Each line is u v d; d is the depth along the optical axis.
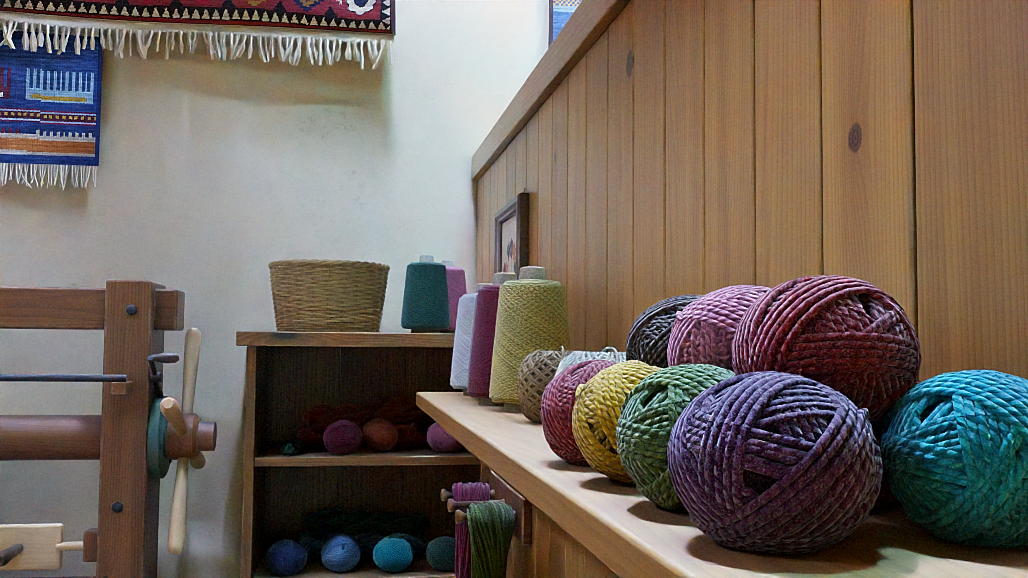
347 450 2.094
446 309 2.191
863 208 0.635
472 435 0.926
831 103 0.679
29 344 2.303
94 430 2.030
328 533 2.299
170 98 2.386
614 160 1.224
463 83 2.503
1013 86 0.494
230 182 2.397
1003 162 0.500
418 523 2.292
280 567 2.053
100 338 2.329
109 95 2.364
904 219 0.588
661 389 0.489
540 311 1.171
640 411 0.478
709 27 0.911
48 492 2.291
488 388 1.271
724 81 0.873
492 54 2.519
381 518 2.285
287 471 2.361
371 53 2.407
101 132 2.356
